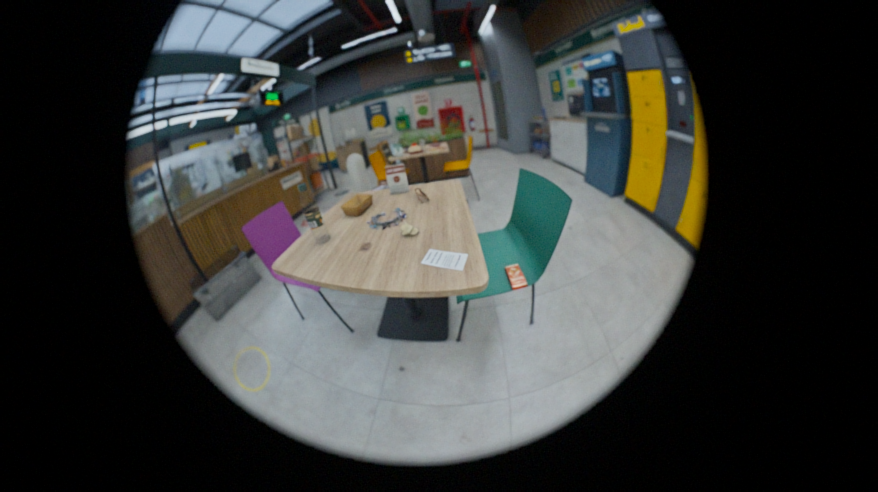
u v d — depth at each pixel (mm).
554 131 2674
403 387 413
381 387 410
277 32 2613
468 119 5169
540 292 774
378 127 5547
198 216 875
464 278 342
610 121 1151
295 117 5771
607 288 504
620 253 646
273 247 794
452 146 2981
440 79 4896
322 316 863
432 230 554
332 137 5832
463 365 499
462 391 353
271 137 3937
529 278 526
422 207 726
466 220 569
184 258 522
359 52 4134
